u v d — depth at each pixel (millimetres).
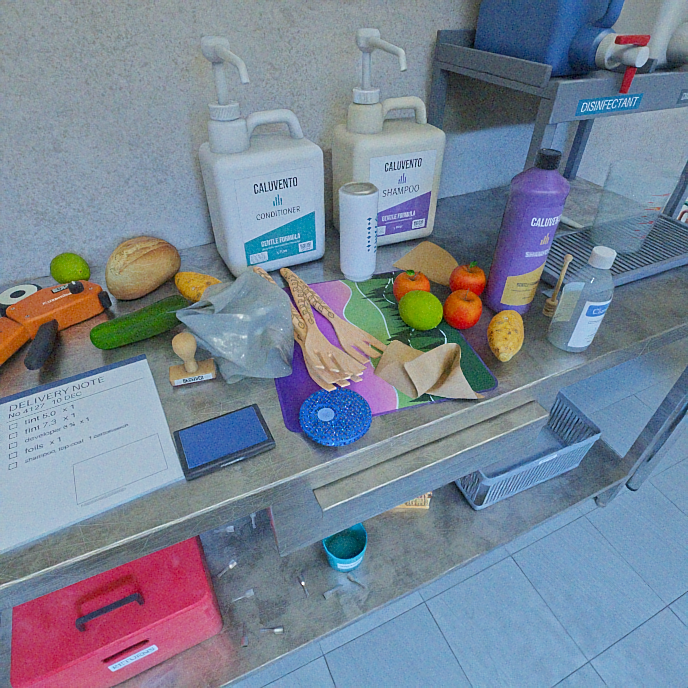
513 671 1108
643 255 863
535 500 1252
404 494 675
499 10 777
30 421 559
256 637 992
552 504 1243
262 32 756
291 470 514
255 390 610
